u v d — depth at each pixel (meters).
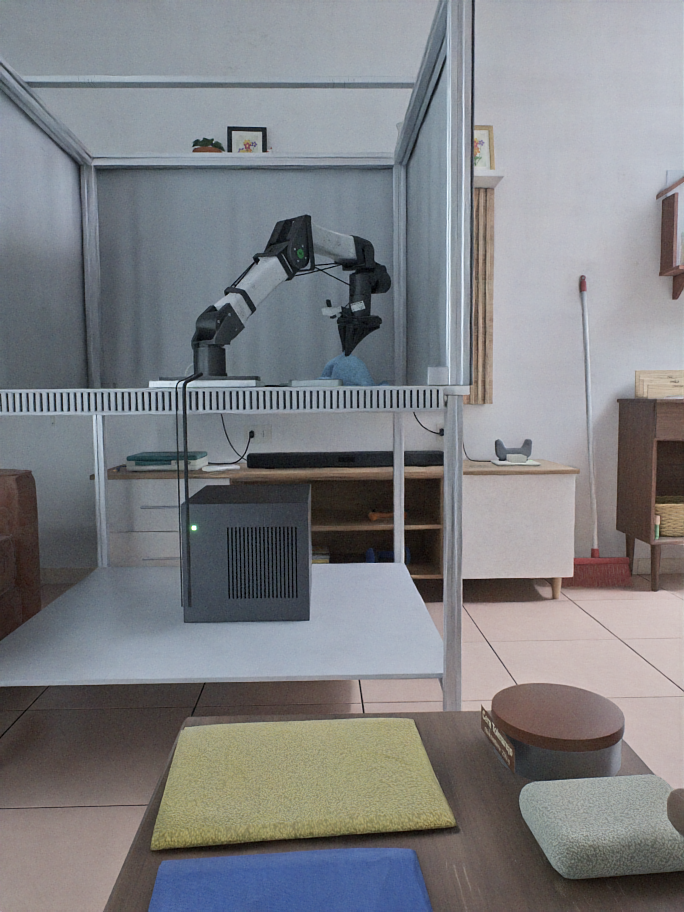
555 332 2.983
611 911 0.364
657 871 0.387
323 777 0.484
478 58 2.882
